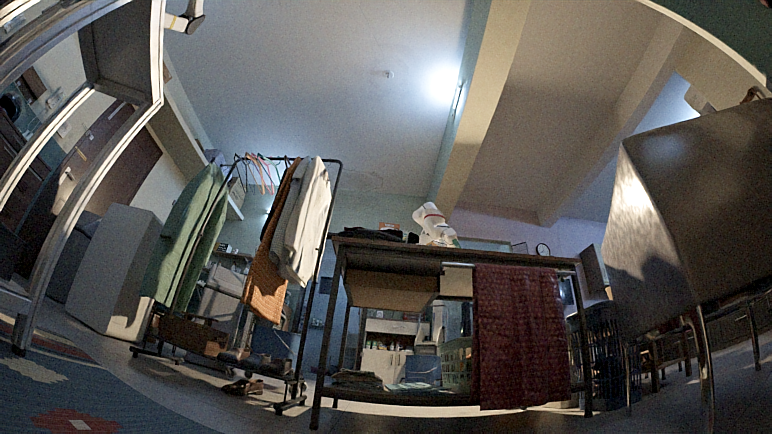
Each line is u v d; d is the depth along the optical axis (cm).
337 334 536.6
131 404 33.9
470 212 401.4
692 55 80.8
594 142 250.3
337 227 382.2
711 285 18.4
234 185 358.7
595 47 157.0
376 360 256.6
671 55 101.0
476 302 86.7
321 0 172.8
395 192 413.6
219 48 209.3
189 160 266.3
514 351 73.3
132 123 48.7
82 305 87.7
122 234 116.6
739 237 15.0
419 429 83.2
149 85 48.2
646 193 34.5
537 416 88.6
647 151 35.2
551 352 73.4
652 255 36.1
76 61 91.0
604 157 239.4
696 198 24.2
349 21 191.9
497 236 378.8
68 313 83.6
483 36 149.5
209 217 158.6
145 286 101.5
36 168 73.0
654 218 32.8
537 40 175.1
